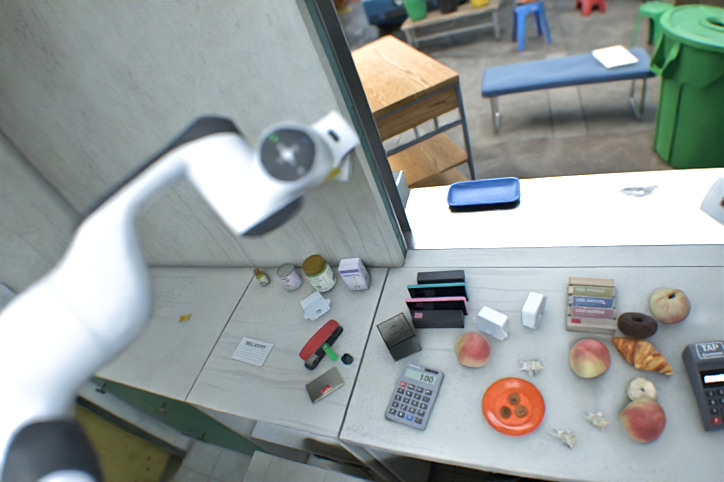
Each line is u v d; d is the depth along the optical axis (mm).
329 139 577
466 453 767
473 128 3221
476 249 1130
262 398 1024
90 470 312
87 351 338
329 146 571
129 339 380
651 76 2289
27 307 317
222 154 476
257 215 489
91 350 341
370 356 1003
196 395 1104
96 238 372
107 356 362
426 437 817
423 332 999
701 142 1946
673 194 1016
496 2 4116
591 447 692
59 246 1447
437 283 1042
